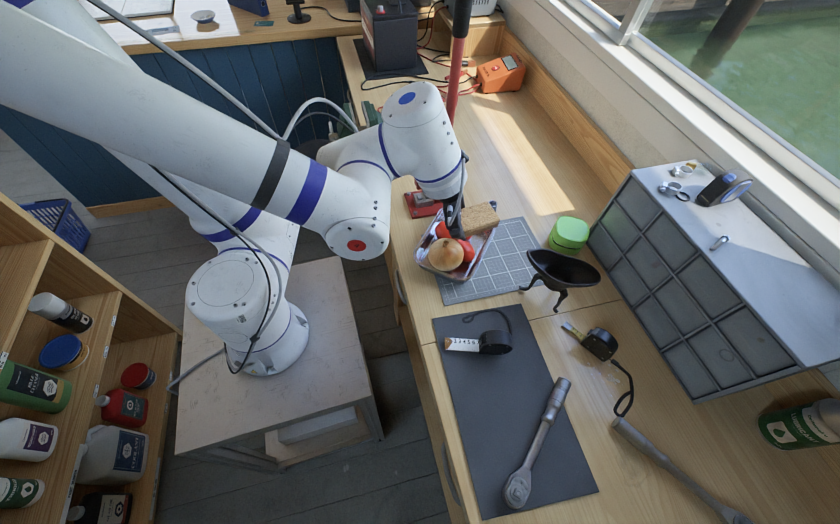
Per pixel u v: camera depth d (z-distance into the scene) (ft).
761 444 2.183
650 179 2.396
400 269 2.882
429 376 2.391
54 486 3.109
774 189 2.170
